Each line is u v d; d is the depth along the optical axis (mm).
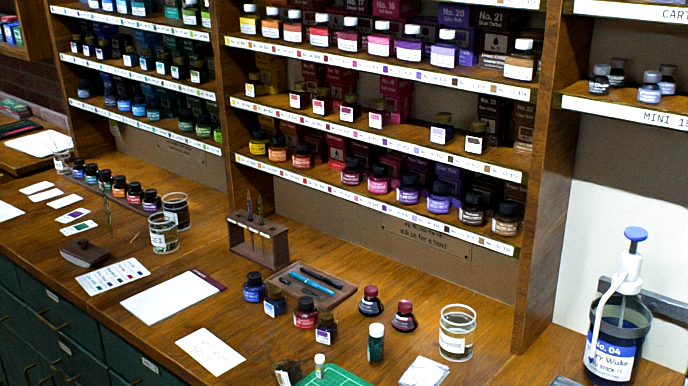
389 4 1284
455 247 1478
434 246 1518
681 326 1195
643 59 1085
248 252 1653
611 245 1232
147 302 1459
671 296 1189
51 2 2048
